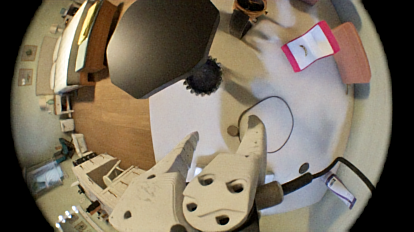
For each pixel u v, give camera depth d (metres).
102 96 1.377
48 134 1.037
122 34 0.055
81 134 1.701
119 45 0.056
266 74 0.157
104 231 0.433
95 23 0.838
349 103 0.110
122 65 0.057
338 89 0.119
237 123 0.175
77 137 1.526
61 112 1.407
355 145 0.085
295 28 0.131
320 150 0.141
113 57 0.058
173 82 0.057
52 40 0.790
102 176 1.091
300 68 0.126
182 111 0.191
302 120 0.149
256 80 0.161
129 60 0.055
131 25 0.053
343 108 0.118
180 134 0.196
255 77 0.161
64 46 0.864
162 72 0.052
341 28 0.057
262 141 0.055
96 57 1.054
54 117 1.301
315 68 0.132
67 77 0.853
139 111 1.224
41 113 0.855
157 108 0.200
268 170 0.171
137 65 0.054
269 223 0.372
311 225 0.108
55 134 1.282
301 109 0.148
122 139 1.355
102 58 1.162
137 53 0.054
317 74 0.132
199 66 0.053
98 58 1.092
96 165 1.082
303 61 0.123
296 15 0.124
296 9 0.120
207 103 0.181
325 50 0.095
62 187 0.596
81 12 0.681
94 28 0.864
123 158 1.411
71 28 0.779
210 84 0.116
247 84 0.165
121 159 1.429
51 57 0.947
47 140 0.970
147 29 0.051
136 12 0.052
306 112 0.146
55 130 1.300
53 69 0.986
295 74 0.145
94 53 1.003
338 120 0.124
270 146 0.166
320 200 0.140
